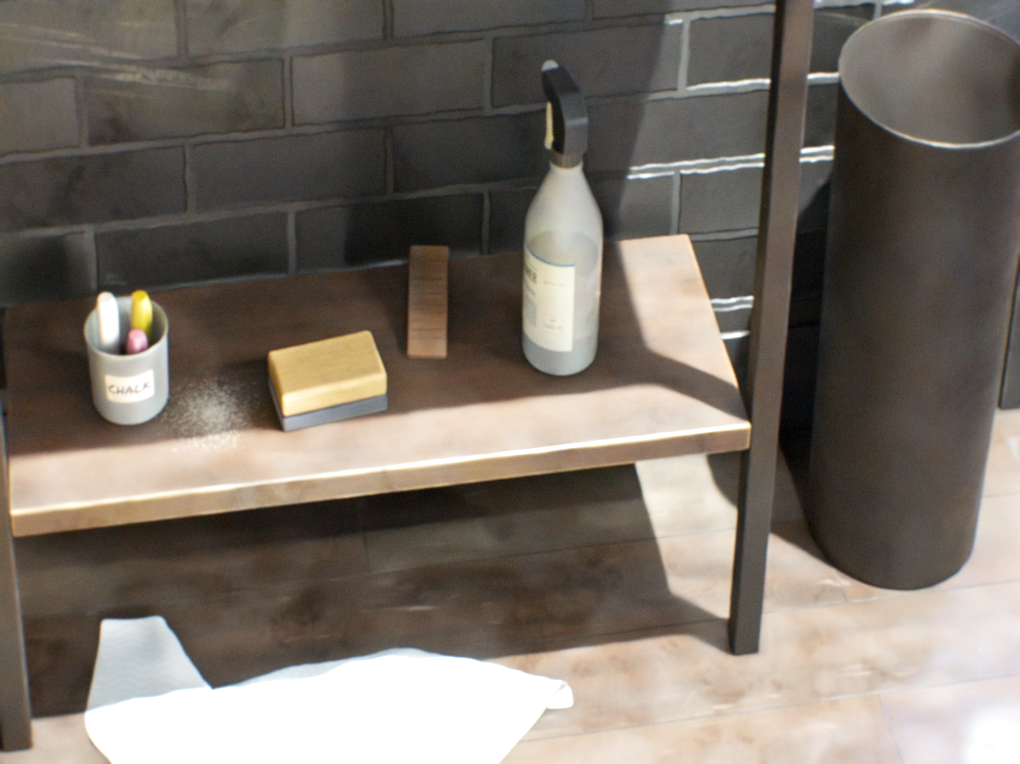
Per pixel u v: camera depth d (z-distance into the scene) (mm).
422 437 2490
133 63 2537
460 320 2621
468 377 2556
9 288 2636
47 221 2606
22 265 2626
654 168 2712
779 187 2383
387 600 2707
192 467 2451
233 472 2447
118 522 2429
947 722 2600
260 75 2570
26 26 2496
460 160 2662
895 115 2677
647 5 2614
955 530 2715
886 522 2692
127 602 2696
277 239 2668
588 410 2524
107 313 2457
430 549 2764
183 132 2585
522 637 2673
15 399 2516
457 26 2585
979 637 2688
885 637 2685
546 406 2527
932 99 2670
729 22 2642
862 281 2573
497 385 2548
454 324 2616
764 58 2671
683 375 2566
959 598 2729
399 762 2543
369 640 2664
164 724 2545
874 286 2564
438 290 2619
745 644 2654
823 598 2724
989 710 2614
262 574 2731
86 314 2613
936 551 2715
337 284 2658
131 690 2603
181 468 2450
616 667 2645
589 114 2664
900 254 2529
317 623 2680
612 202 2723
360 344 2528
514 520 2800
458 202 2687
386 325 2612
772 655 2662
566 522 2800
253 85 2574
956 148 2455
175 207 2626
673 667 2647
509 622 2688
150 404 2489
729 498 2833
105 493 2422
